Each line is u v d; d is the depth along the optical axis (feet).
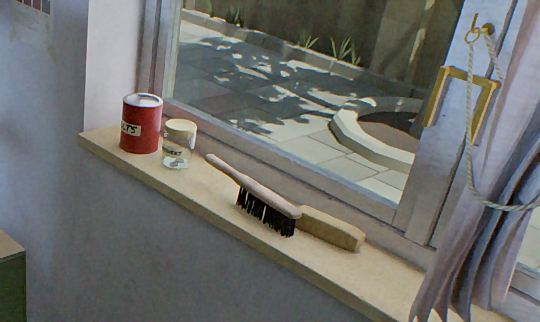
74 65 5.726
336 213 4.790
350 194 4.690
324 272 4.292
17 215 7.446
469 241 3.171
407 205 4.362
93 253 6.458
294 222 4.570
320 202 4.870
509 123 2.814
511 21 3.499
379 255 4.498
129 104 5.404
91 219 6.294
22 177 7.080
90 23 5.410
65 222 6.683
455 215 3.240
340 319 4.341
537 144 2.744
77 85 5.786
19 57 6.372
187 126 5.269
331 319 4.401
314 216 4.615
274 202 4.602
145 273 5.892
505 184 3.073
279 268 4.623
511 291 3.960
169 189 5.174
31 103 6.468
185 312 5.620
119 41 5.670
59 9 5.635
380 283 4.224
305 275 4.373
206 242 5.133
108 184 5.899
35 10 5.907
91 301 6.778
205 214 4.944
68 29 5.628
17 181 7.194
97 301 6.685
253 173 5.293
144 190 5.527
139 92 6.047
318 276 4.289
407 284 4.231
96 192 6.086
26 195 7.137
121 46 5.709
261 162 5.247
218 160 5.051
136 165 5.429
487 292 3.407
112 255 6.211
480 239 3.262
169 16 5.501
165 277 5.683
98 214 6.175
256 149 5.239
